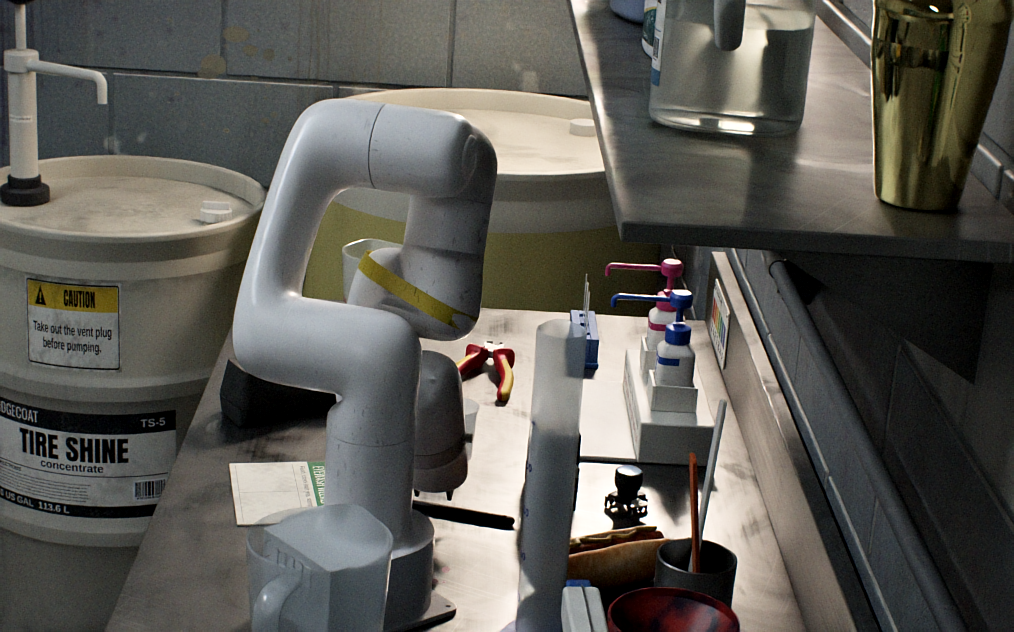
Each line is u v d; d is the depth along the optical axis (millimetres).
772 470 1907
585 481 1972
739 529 1881
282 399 2071
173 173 3175
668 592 1472
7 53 2897
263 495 1884
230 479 1921
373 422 1578
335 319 1579
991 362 1231
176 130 3300
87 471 2855
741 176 1237
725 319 2286
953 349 1246
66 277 2752
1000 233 1140
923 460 1392
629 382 2158
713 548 1593
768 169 1261
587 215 2733
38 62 2884
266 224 1625
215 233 2810
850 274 1229
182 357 2838
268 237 1620
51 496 2878
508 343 2374
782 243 1119
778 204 1174
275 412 2072
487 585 1730
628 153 1280
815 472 1802
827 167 1277
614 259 2795
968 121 1152
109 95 3283
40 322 2785
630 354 2217
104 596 2929
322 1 3223
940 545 1330
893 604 1459
